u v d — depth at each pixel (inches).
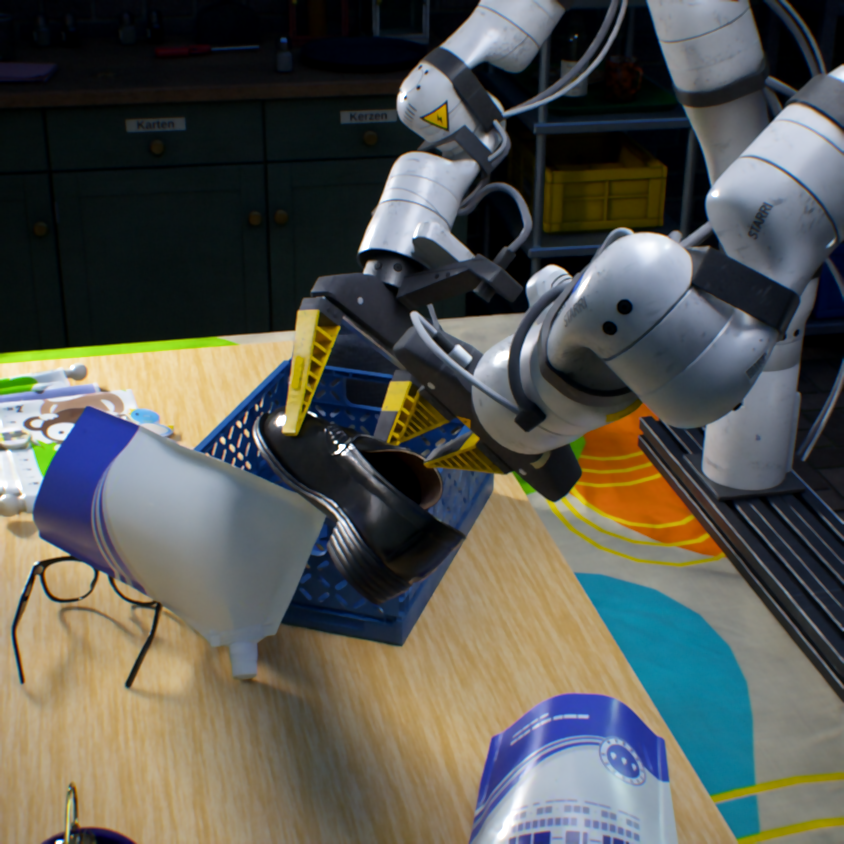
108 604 59.29
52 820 47.93
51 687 54.32
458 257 51.24
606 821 43.85
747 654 56.78
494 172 163.95
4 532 64.29
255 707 53.35
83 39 147.86
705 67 57.20
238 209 136.99
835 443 148.98
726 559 63.03
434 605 59.43
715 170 61.52
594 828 43.62
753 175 30.31
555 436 35.08
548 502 67.34
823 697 54.39
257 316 141.65
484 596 60.06
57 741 51.53
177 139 133.20
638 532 65.00
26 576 61.11
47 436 71.75
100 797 48.94
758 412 63.10
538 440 35.45
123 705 53.39
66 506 54.54
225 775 49.99
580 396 32.49
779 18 159.85
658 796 45.89
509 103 143.88
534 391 33.83
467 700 53.83
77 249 135.60
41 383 76.34
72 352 82.15
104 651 56.38
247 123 133.78
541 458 38.16
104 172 133.10
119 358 81.19
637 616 59.06
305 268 140.64
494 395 34.55
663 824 44.81
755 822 48.31
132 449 54.86
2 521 65.14
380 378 67.31
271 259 139.51
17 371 79.51
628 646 57.18
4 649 56.45
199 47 141.90
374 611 56.68
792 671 55.82
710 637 57.79
